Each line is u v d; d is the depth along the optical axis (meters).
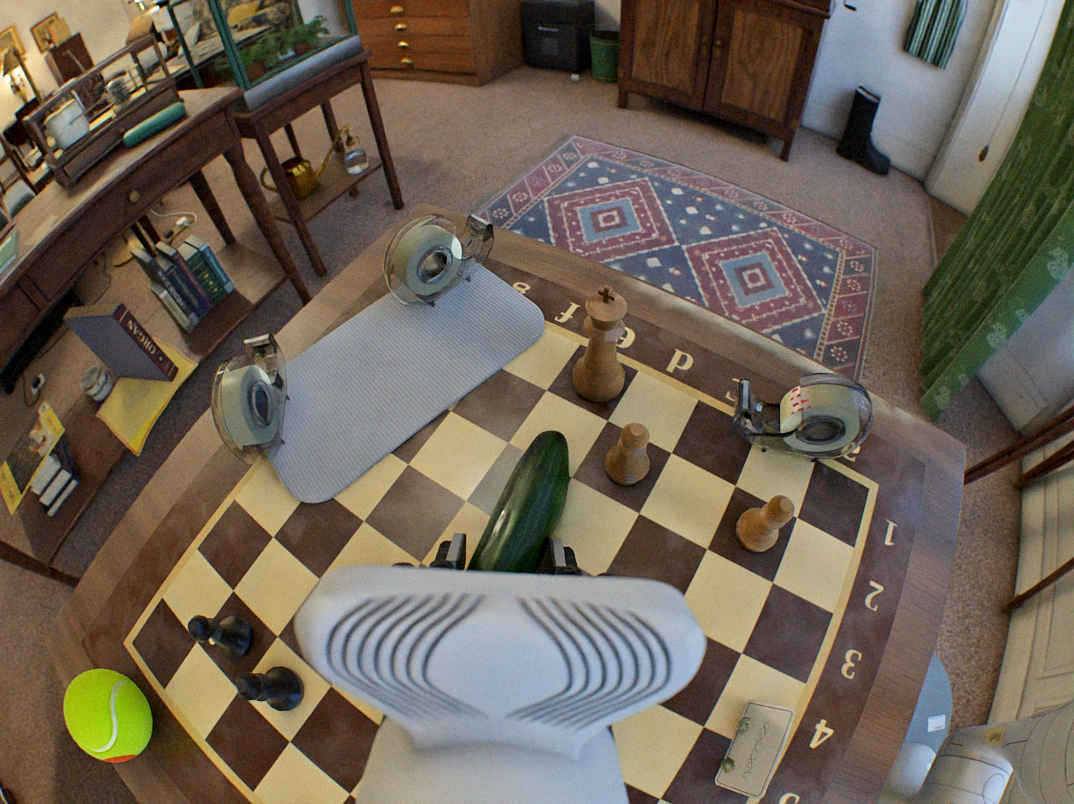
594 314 0.285
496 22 2.079
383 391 0.359
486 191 1.685
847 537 0.280
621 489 0.312
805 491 0.301
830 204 1.621
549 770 0.089
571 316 0.391
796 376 0.351
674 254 1.445
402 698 0.093
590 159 1.770
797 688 0.234
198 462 0.338
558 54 2.252
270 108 0.989
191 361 1.108
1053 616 0.611
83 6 3.128
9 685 0.749
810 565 0.274
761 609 0.263
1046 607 0.650
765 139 1.903
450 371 0.365
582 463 0.323
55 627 0.258
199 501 0.320
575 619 0.092
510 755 0.092
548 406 0.348
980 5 0.923
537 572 0.287
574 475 0.319
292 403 0.359
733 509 0.299
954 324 0.988
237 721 0.236
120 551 0.297
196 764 0.216
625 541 0.294
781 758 0.212
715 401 0.343
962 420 1.081
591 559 0.289
